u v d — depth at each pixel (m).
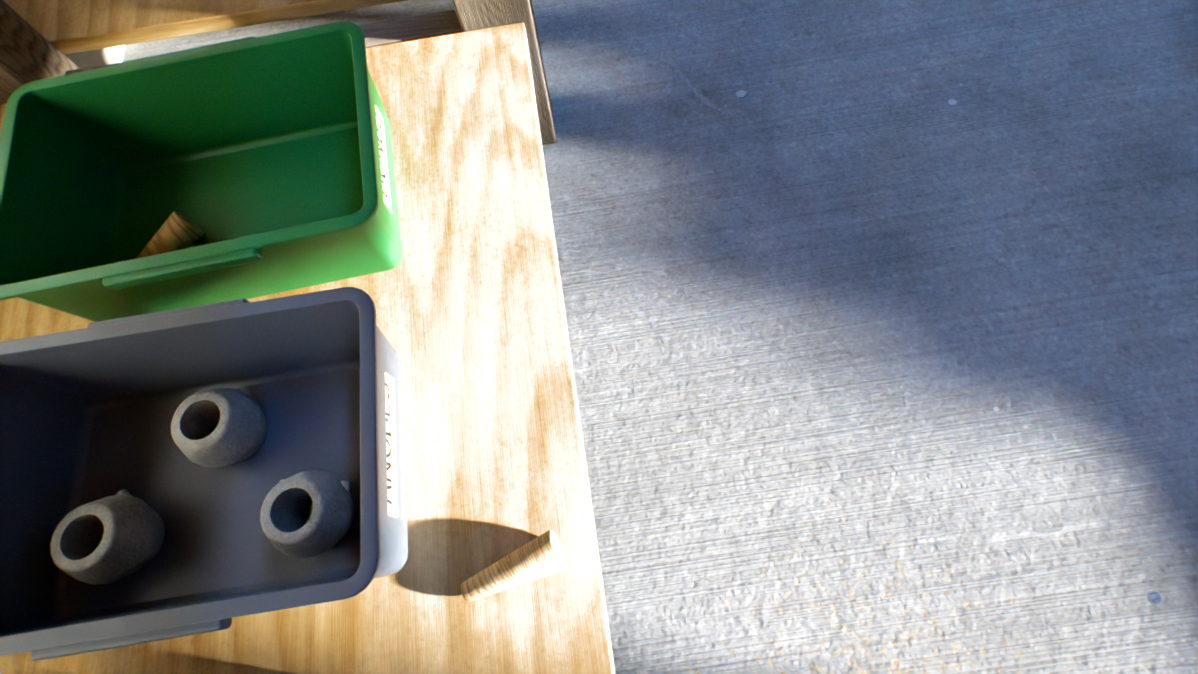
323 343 0.531
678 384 0.771
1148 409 0.723
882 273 0.805
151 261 0.498
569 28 0.991
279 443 0.549
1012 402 0.736
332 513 0.478
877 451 0.726
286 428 0.553
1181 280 0.774
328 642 0.491
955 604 0.665
